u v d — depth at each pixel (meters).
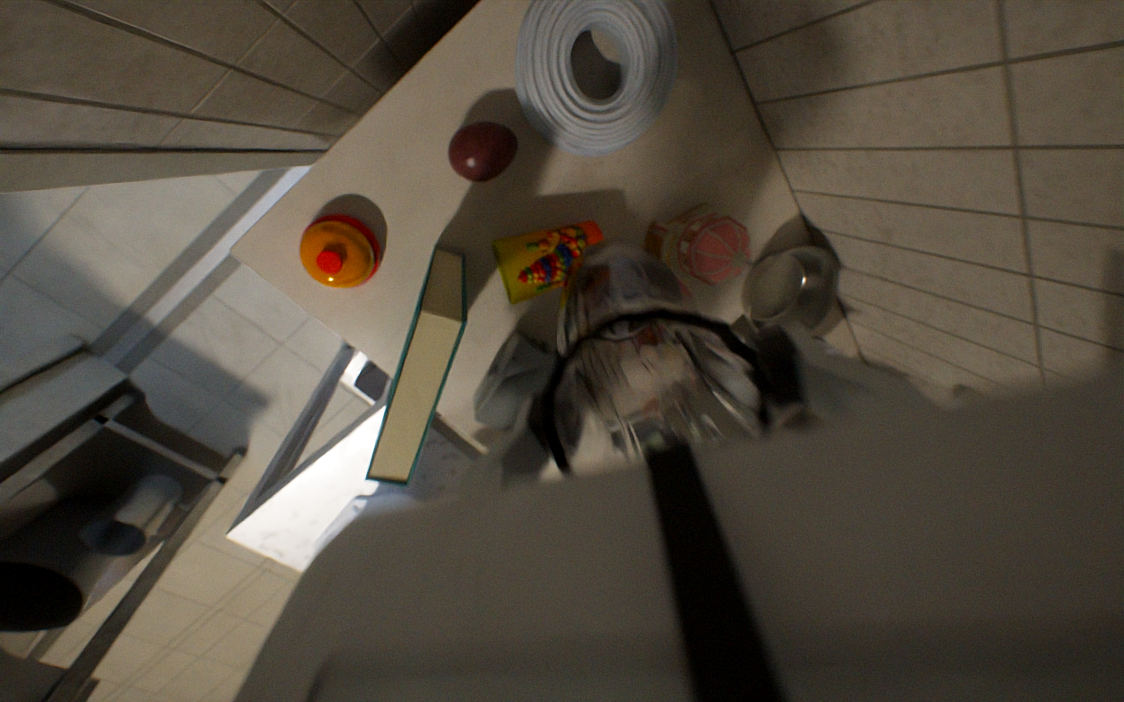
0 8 0.205
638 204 0.540
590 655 0.067
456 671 0.075
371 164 0.453
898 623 0.053
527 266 0.463
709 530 0.067
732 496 0.076
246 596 1.762
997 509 0.058
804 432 0.081
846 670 0.054
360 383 1.217
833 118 0.433
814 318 0.633
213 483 1.317
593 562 0.078
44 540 1.103
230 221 1.188
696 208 0.556
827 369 0.101
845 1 0.340
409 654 0.079
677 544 0.067
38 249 1.116
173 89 0.355
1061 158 0.292
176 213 1.152
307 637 0.093
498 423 0.563
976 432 0.067
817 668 0.055
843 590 0.058
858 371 0.096
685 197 0.550
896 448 0.070
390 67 0.783
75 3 0.231
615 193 0.527
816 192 0.540
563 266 0.477
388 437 0.343
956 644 0.050
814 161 0.502
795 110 0.470
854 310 0.664
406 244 0.496
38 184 0.316
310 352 1.395
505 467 0.130
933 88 0.330
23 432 1.001
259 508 0.725
